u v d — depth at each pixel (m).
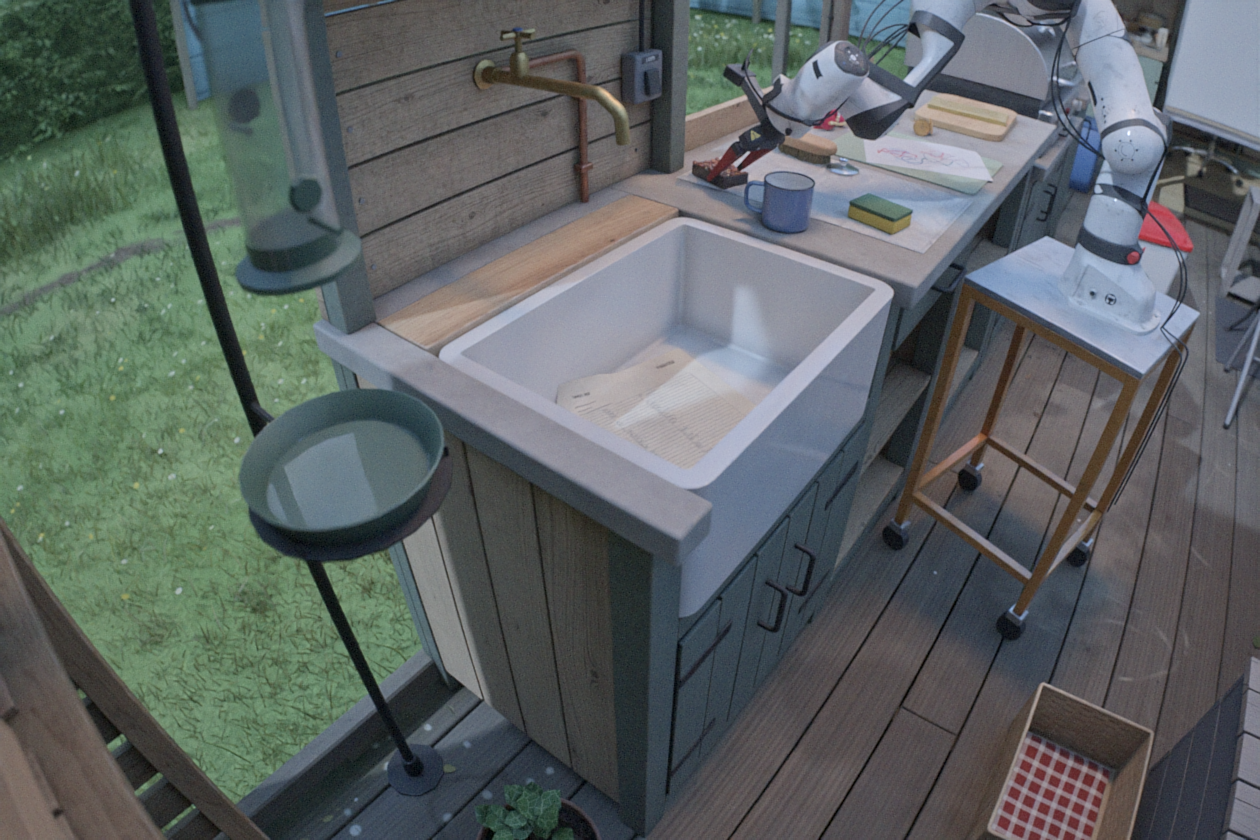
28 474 2.403
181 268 3.701
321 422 0.730
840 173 1.436
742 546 0.942
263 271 0.493
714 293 1.291
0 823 0.247
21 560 0.609
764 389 1.225
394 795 1.304
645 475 0.751
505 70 1.025
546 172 1.214
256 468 0.660
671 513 0.709
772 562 1.127
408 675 1.425
